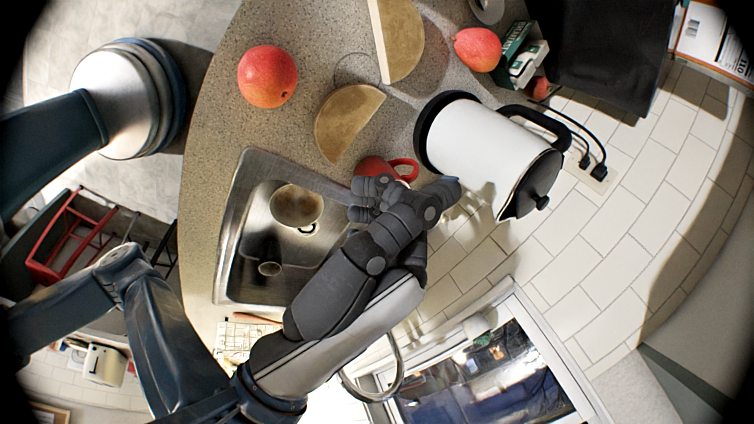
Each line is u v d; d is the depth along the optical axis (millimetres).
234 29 134
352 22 182
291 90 183
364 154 330
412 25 186
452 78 283
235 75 172
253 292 524
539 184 197
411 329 517
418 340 466
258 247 585
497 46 196
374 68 236
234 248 344
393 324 112
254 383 87
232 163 244
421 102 299
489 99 336
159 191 800
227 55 151
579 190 298
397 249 116
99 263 140
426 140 320
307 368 89
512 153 198
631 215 205
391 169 298
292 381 86
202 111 178
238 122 212
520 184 192
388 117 299
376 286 114
